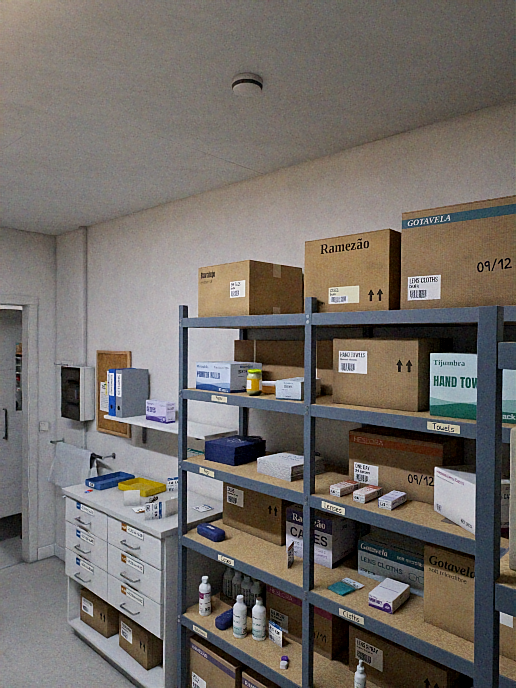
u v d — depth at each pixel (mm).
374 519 1695
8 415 4594
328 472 2202
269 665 2047
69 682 2706
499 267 1474
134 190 2930
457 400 1566
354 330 2253
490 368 839
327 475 2153
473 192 1894
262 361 2437
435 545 1676
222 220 2838
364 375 1817
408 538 2038
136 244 3426
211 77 1659
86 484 3125
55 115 1954
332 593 1871
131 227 3465
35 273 4124
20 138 2183
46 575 3910
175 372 3144
